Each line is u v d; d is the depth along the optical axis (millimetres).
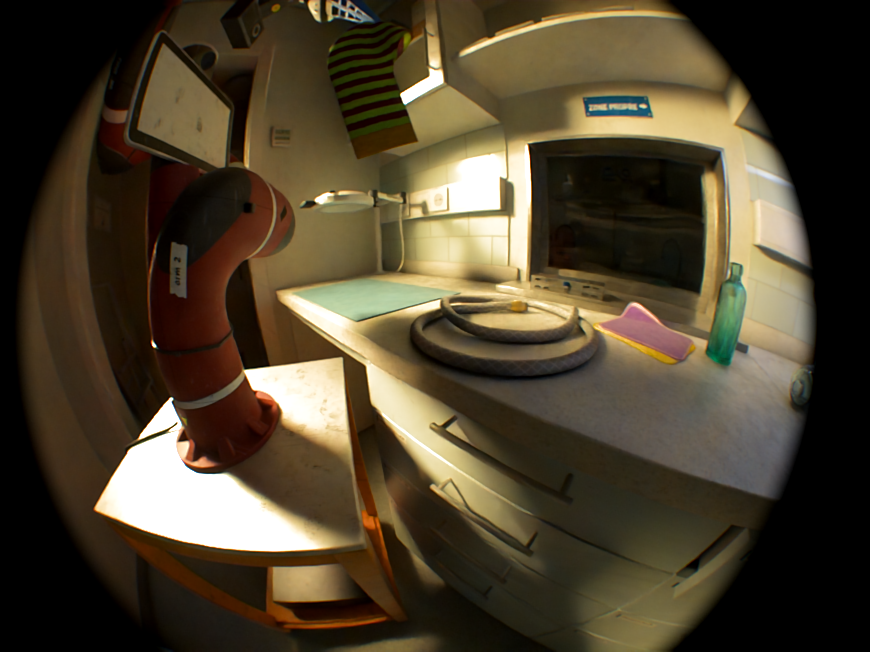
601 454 136
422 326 378
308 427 327
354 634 359
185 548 115
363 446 1264
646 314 366
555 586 203
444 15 330
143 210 894
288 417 346
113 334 693
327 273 1069
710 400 124
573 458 156
